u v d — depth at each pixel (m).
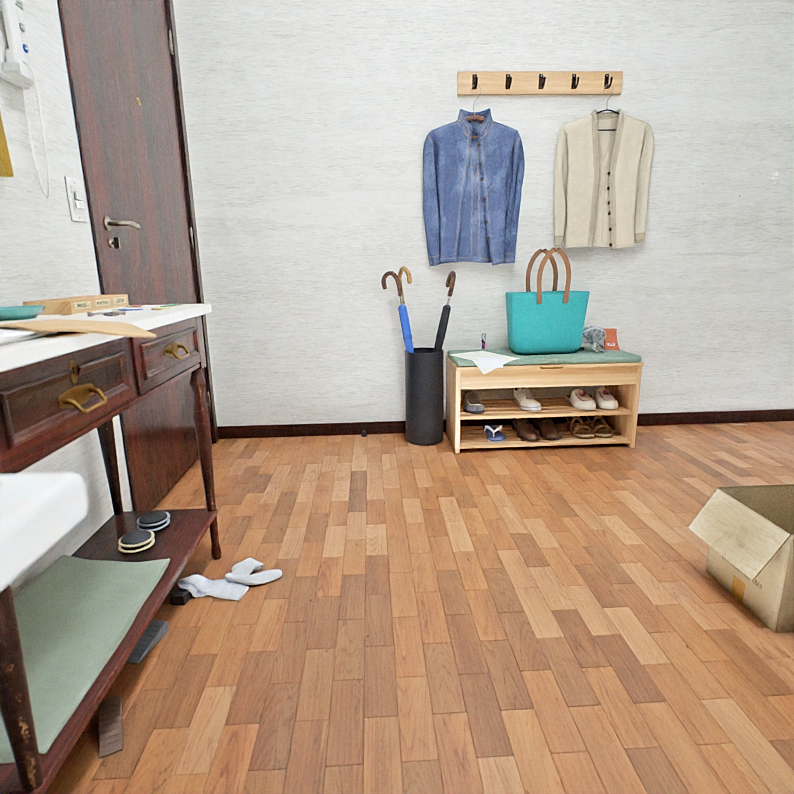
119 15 1.876
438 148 2.545
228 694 1.153
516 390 2.858
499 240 2.668
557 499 2.080
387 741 1.032
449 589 1.514
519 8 2.480
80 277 1.570
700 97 2.611
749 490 1.522
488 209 2.628
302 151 2.584
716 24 2.536
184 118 2.476
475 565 1.632
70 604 1.176
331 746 1.023
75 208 1.539
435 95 2.552
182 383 2.393
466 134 2.540
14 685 0.725
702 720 1.067
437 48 2.504
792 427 2.922
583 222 2.661
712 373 2.960
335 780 0.955
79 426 0.884
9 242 1.264
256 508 2.050
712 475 2.286
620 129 2.567
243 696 1.147
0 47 1.220
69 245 1.518
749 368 2.963
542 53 2.531
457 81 2.532
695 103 2.617
